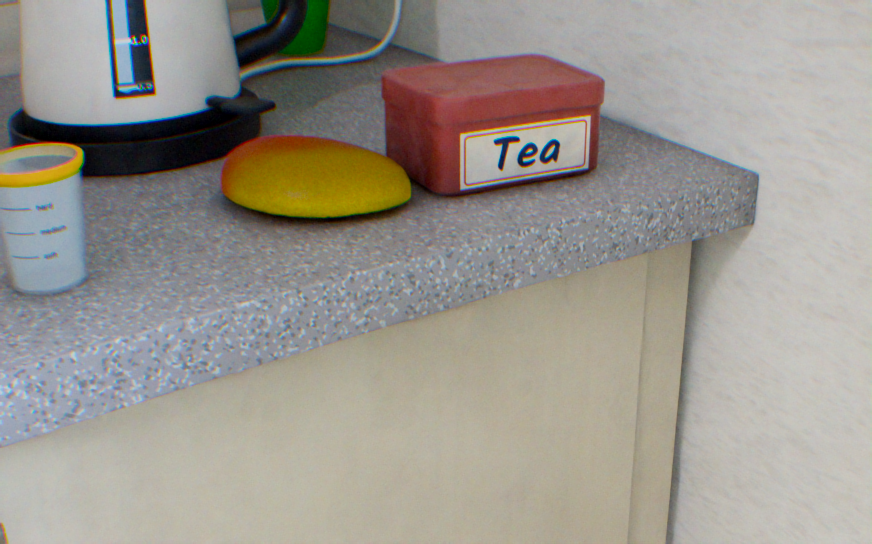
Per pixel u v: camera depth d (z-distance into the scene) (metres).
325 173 0.728
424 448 0.827
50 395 0.588
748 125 0.861
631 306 0.899
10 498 0.637
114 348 0.601
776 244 0.882
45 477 0.647
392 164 0.759
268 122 0.914
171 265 0.679
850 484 0.910
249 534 0.760
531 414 0.881
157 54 0.783
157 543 0.716
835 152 0.813
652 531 1.053
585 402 0.913
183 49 0.794
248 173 0.730
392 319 0.712
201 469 0.714
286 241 0.715
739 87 0.854
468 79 0.795
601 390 0.919
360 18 1.173
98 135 0.795
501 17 1.016
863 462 0.893
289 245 0.710
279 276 0.672
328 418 0.761
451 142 0.764
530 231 0.752
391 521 0.837
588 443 0.936
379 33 1.157
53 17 0.759
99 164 0.795
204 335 0.633
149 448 0.684
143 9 0.764
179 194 0.776
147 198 0.768
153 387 0.626
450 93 0.763
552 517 0.947
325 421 0.761
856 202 0.815
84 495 0.668
